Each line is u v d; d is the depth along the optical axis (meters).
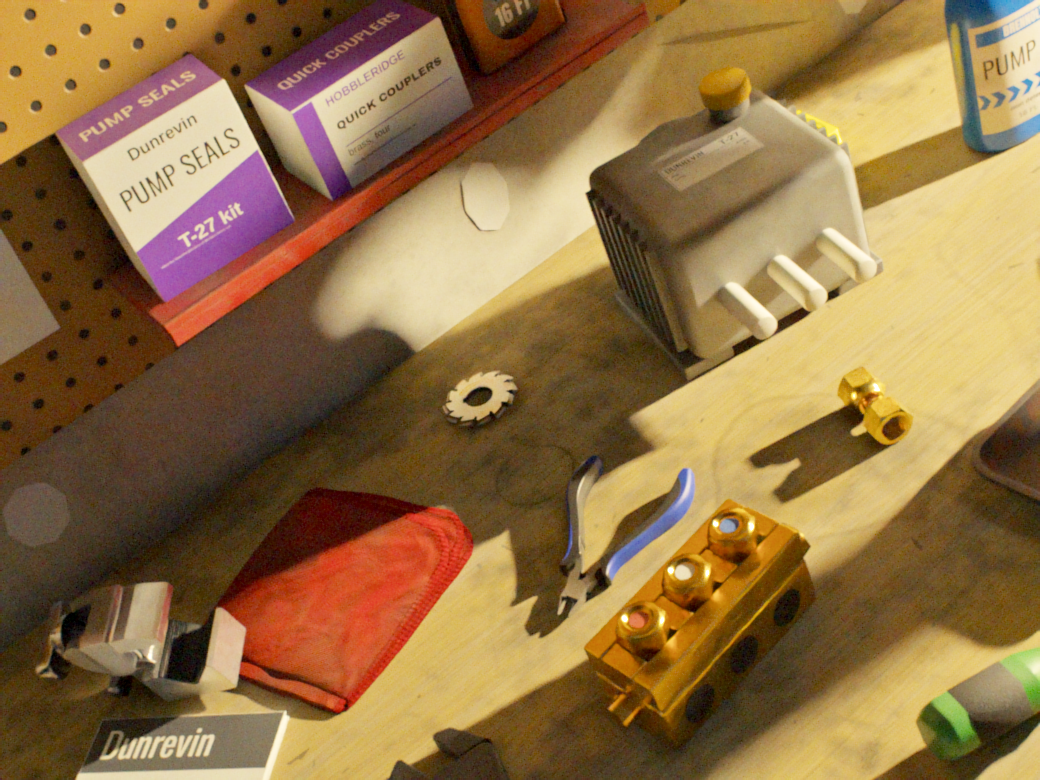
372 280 1.192
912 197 1.184
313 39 1.055
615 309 1.198
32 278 1.008
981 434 0.984
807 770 0.845
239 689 1.026
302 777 0.953
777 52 1.340
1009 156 1.183
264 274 0.980
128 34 0.980
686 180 1.081
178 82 0.958
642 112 1.280
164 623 0.987
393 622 1.020
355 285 1.184
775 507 0.994
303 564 1.087
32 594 1.130
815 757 0.849
